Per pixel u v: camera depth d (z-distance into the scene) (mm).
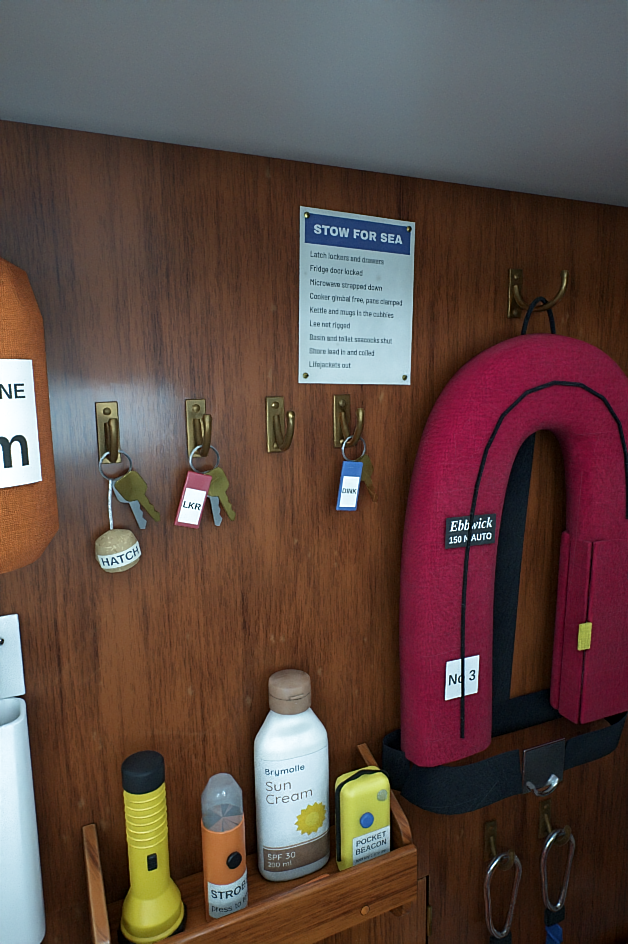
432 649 607
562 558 722
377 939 721
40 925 508
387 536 656
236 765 615
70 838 555
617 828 883
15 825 484
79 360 508
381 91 410
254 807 630
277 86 404
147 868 521
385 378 630
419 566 597
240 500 582
